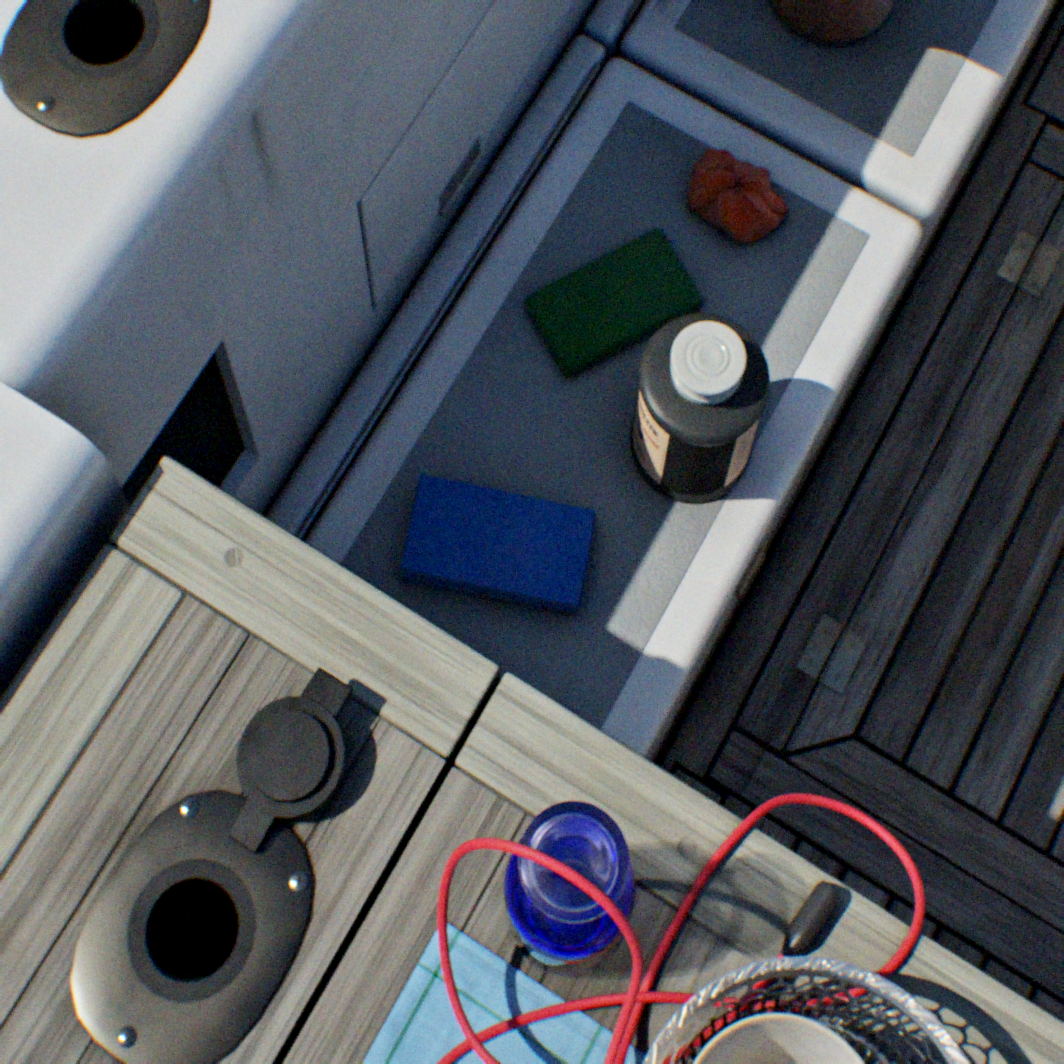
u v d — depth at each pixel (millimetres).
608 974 787
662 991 785
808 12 1344
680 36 1374
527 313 1285
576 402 1261
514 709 829
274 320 1089
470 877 802
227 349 1042
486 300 1289
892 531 1801
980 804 1656
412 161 1180
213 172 916
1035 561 1742
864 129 1346
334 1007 780
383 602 847
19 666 862
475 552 1194
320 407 1244
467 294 1292
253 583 849
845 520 1753
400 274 1269
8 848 802
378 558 1217
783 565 1735
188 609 843
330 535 1223
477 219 1313
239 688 831
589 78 1357
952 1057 726
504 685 833
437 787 834
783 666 1699
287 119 969
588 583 1213
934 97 1357
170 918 818
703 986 786
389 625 843
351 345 1243
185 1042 770
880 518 1755
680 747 1669
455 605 1206
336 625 842
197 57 906
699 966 789
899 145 1342
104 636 838
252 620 842
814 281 1299
